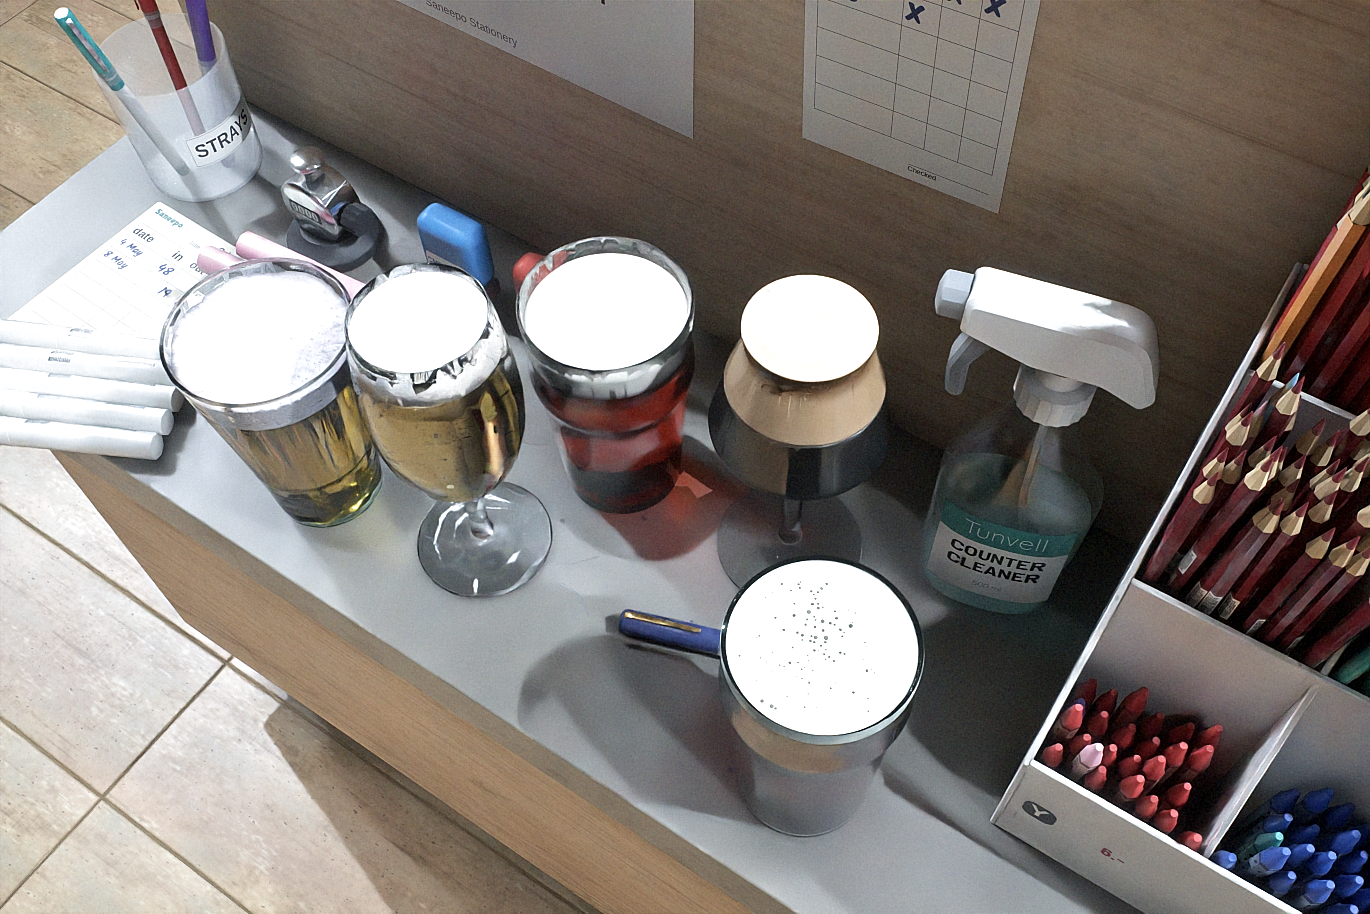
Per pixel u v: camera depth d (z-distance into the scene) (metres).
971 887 0.609
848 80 0.580
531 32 0.684
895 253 0.647
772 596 0.527
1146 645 0.544
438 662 0.679
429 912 1.159
